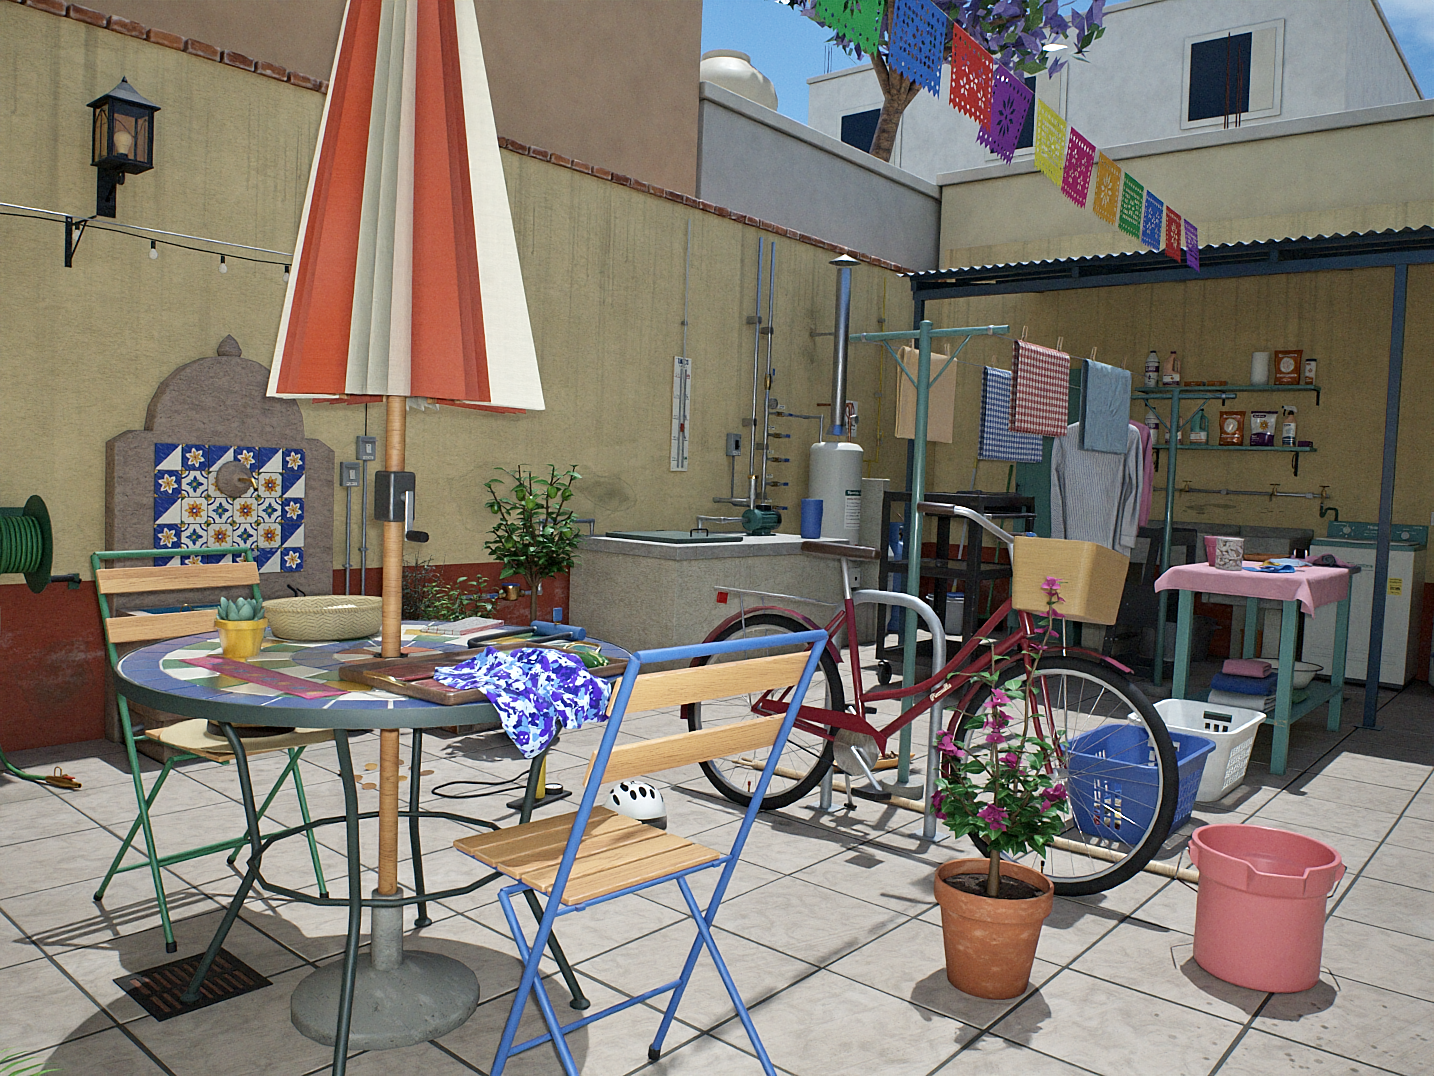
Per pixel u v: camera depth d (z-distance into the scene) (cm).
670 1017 201.4
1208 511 747.2
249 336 448.1
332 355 198.5
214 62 428.1
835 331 727.6
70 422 398.1
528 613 572.9
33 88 379.7
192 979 218.4
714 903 192.3
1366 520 683.1
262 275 450.4
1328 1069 207.8
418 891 255.6
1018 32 1185.6
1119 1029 222.4
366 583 498.3
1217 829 264.8
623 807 332.8
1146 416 760.9
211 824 324.4
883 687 584.9
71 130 390.5
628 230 608.4
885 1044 213.6
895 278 822.8
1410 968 253.9
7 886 269.8
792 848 326.3
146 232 413.7
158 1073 191.4
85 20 388.7
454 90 203.7
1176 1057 211.5
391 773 217.3
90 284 399.8
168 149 417.4
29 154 380.6
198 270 430.0
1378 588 519.2
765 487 706.5
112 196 398.7
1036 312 826.5
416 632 247.5
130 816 327.3
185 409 420.6
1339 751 473.3
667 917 271.9
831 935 264.6
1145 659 670.5
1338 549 640.6
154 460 412.9
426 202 200.1
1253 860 264.3
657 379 634.6
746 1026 184.3
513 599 550.0
